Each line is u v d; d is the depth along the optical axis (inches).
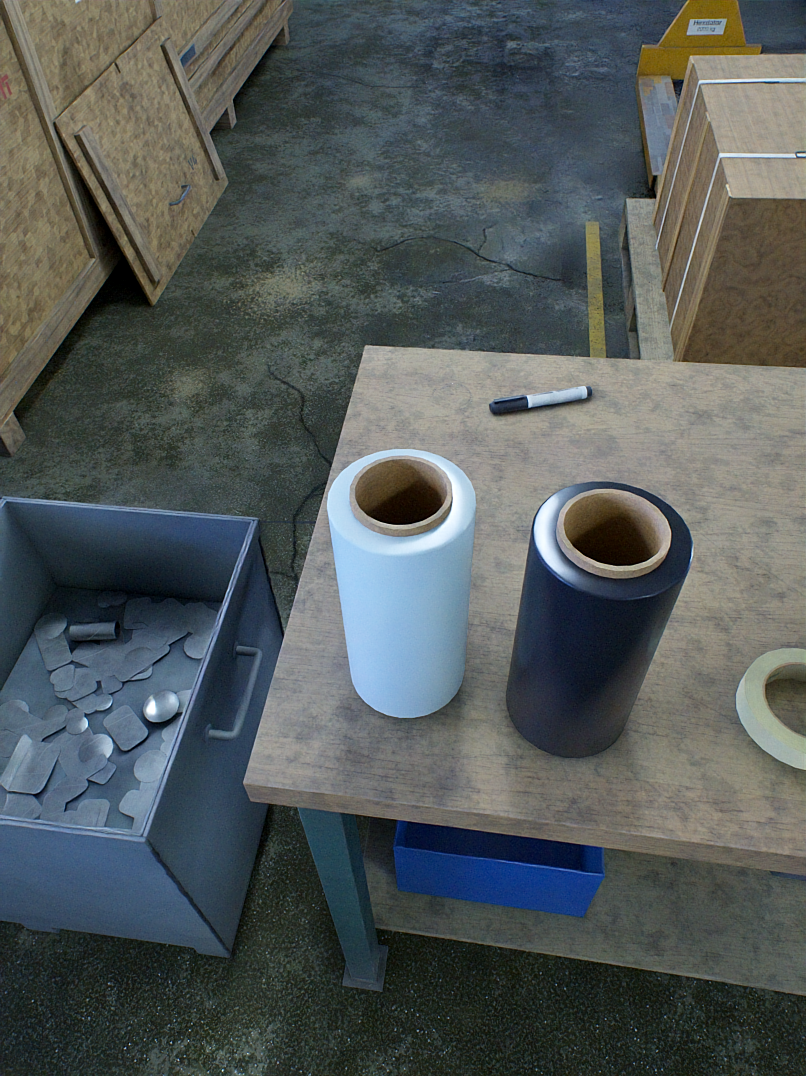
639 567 19.84
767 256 74.31
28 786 46.03
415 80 161.11
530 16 184.52
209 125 137.13
